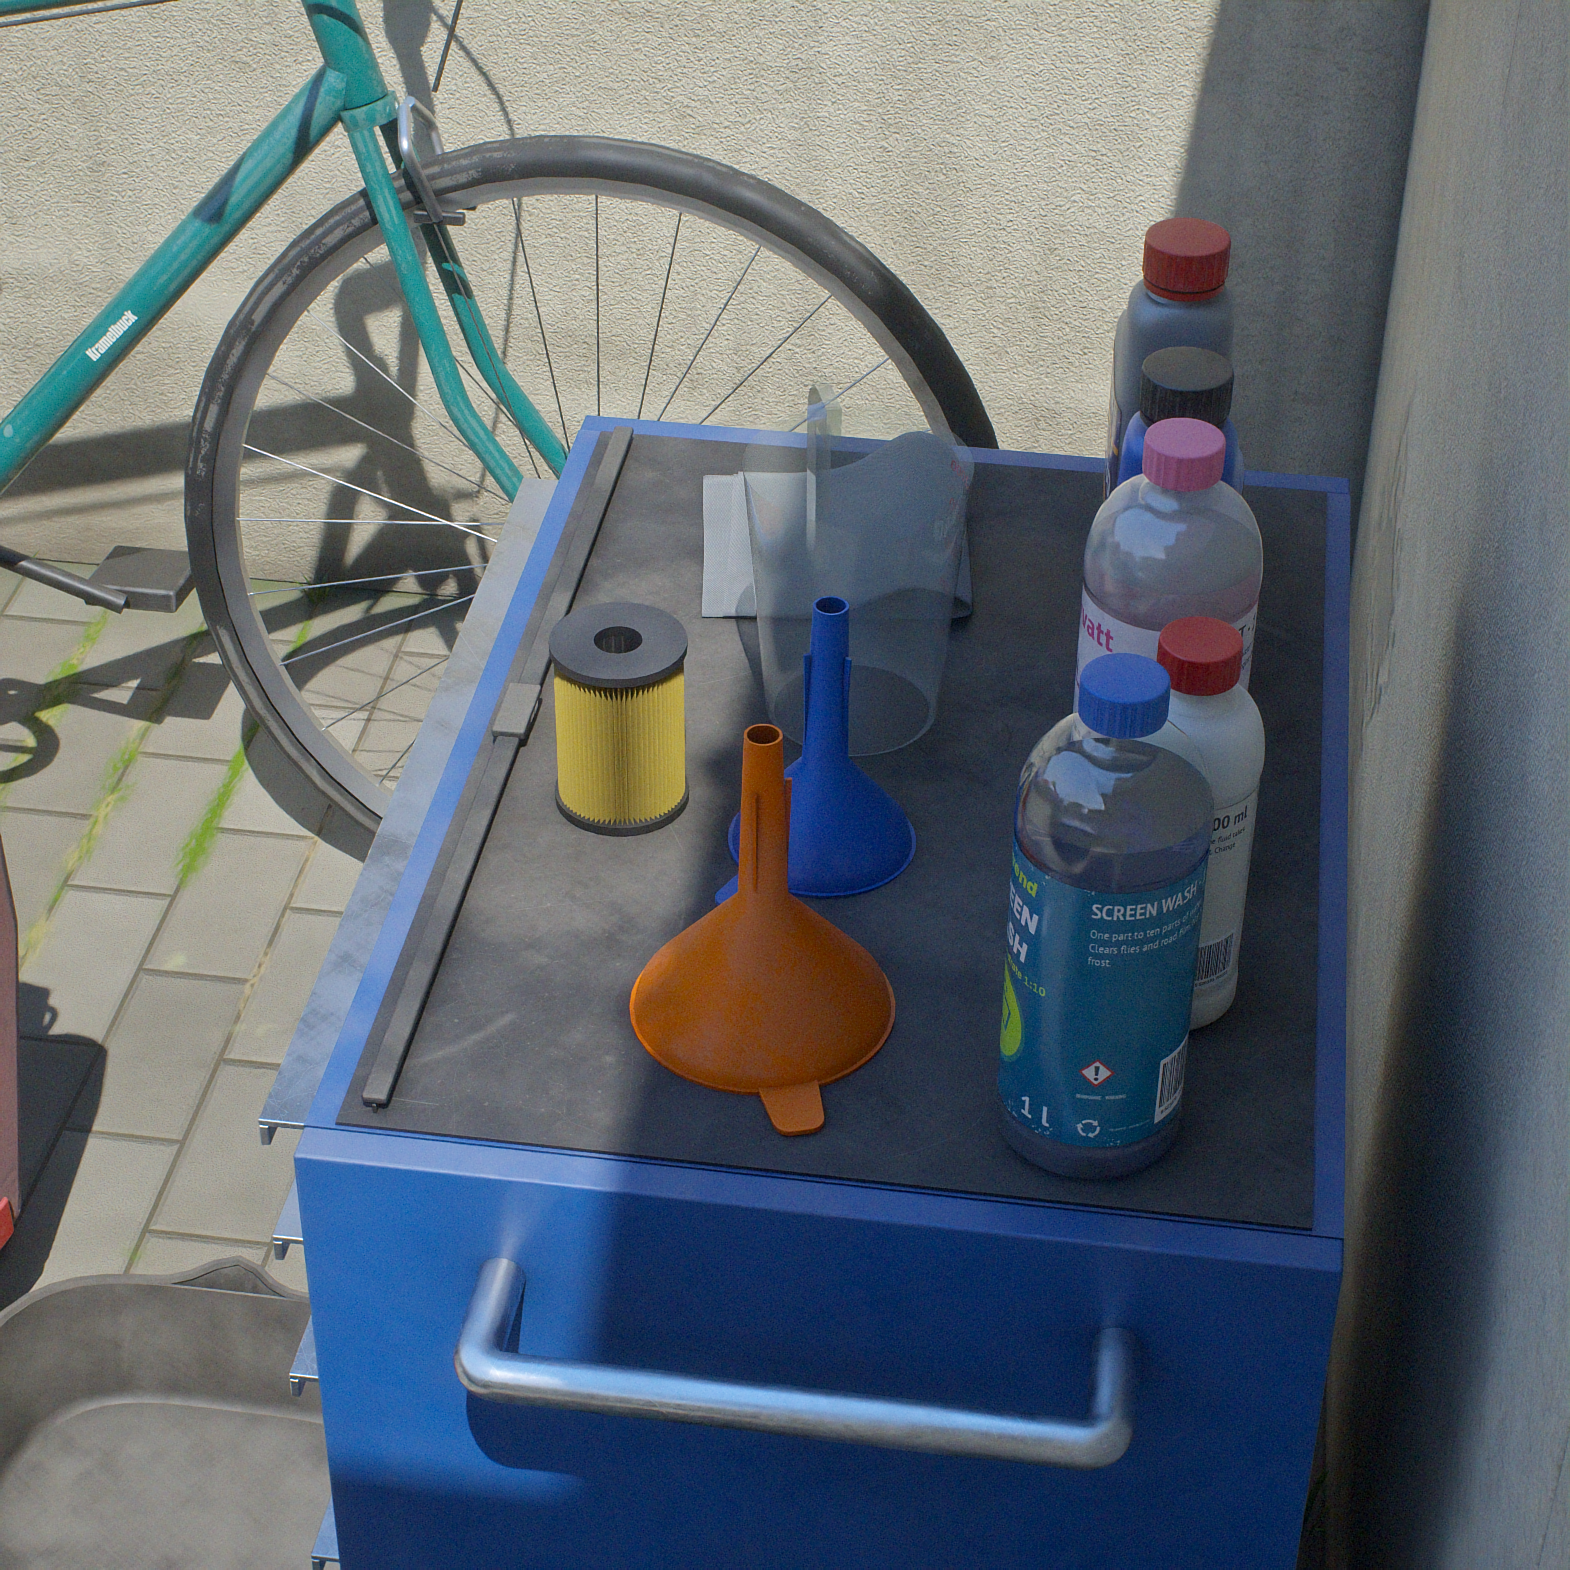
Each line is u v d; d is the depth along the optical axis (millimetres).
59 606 3129
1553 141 1601
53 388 2572
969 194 2810
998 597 1762
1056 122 2757
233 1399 2284
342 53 2408
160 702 2998
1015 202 2808
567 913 1534
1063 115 2753
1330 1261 1354
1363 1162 2179
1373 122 2716
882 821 1559
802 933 1441
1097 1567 1484
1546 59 1672
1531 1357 1260
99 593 2748
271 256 2949
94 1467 2241
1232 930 1444
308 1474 2238
